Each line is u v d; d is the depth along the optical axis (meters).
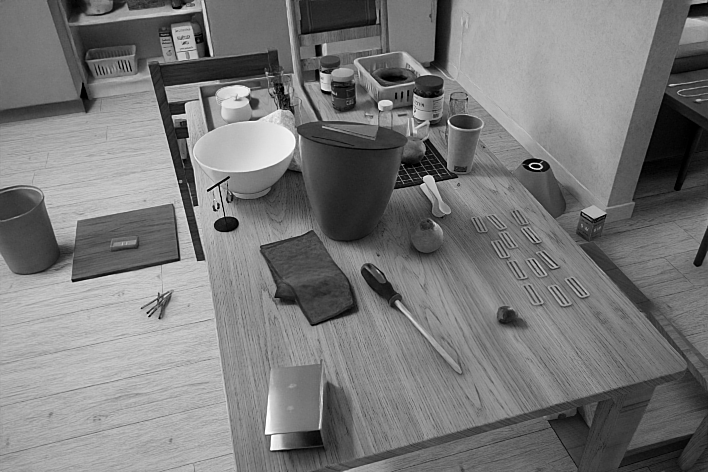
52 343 2.183
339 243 1.383
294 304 1.231
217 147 1.575
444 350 1.112
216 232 1.429
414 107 1.805
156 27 3.948
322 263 1.313
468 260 1.324
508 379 1.068
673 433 1.743
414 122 1.834
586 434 1.824
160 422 1.906
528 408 1.020
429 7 3.661
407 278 1.283
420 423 1.002
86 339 2.194
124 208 2.842
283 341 1.153
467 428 0.993
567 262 1.309
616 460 1.285
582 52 2.570
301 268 1.306
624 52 2.319
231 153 1.598
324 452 0.965
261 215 1.478
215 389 2.001
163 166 3.132
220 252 1.370
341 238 1.378
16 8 3.161
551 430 1.844
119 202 2.883
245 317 1.206
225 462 1.791
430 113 1.784
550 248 1.348
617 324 1.163
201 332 2.205
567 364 1.091
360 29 2.568
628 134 2.399
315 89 2.039
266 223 1.451
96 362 2.107
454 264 1.315
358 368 1.097
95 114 3.628
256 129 1.601
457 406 1.027
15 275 2.485
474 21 3.481
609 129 2.493
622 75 2.355
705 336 2.122
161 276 2.454
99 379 2.048
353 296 1.245
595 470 1.299
